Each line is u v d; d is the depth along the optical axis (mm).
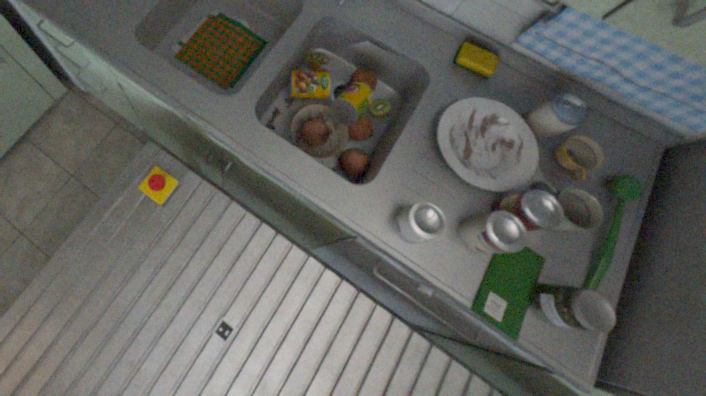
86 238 998
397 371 886
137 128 1931
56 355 897
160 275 963
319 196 923
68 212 1773
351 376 882
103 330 916
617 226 864
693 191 867
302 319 926
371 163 1070
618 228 863
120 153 1881
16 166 1855
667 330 751
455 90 1030
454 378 881
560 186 932
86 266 971
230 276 962
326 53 1254
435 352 900
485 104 973
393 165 951
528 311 830
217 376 881
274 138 978
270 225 1753
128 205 1029
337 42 1199
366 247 1016
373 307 946
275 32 1284
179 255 981
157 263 974
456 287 847
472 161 950
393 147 969
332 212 906
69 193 1806
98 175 1839
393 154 962
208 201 1045
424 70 1061
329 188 930
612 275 858
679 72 747
